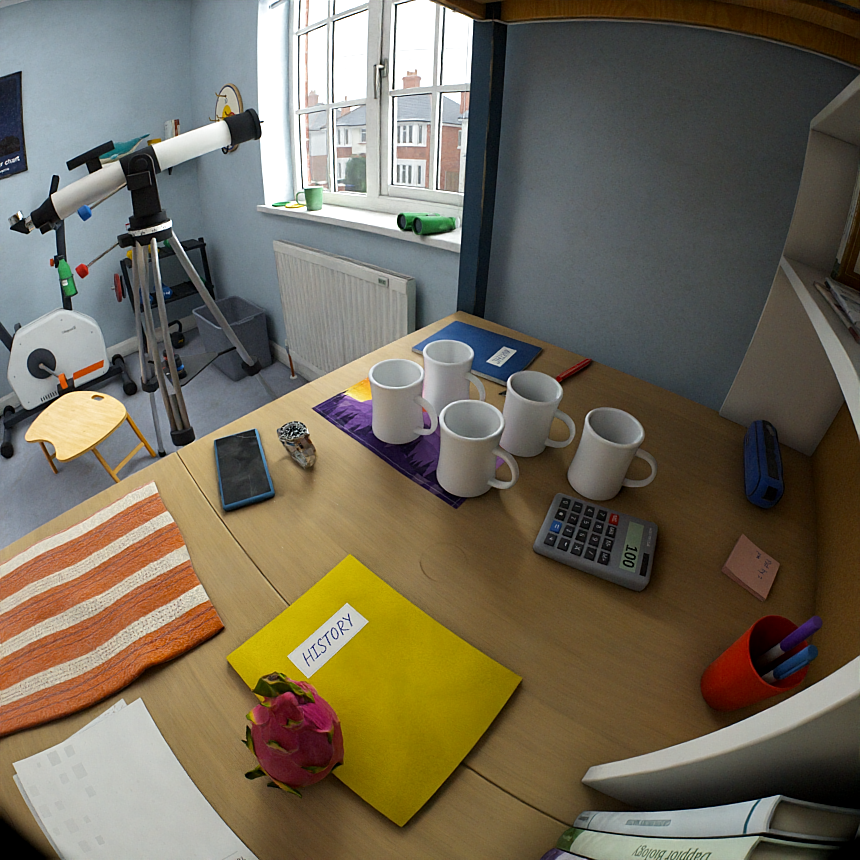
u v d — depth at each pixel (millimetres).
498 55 694
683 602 361
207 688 265
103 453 1419
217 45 1460
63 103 1247
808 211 433
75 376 1623
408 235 1141
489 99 736
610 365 919
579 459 506
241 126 913
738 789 94
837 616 253
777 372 563
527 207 895
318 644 321
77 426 1174
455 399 632
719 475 534
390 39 1082
